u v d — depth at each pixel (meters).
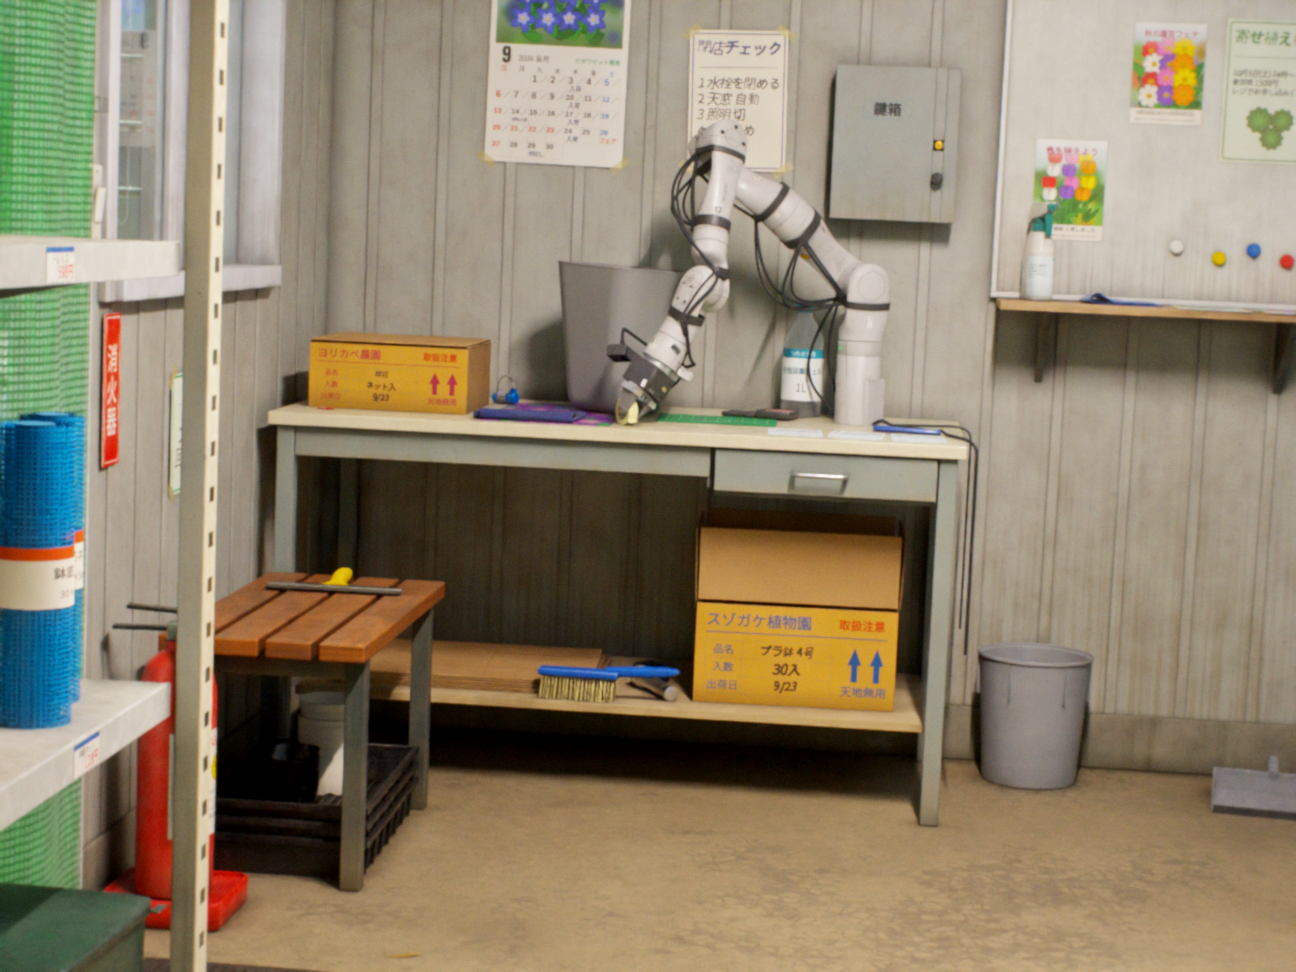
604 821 4.623
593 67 5.213
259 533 4.843
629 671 4.802
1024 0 5.097
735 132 4.834
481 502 5.342
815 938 3.927
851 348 4.966
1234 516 5.185
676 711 4.778
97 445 3.806
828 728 5.311
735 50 5.180
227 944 3.763
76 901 2.620
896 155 5.083
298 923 3.888
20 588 2.380
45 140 3.243
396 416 4.723
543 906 4.041
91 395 3.765
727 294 4.775
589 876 4.236
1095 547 5.221
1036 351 5.168
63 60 3.293
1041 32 5.101
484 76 5.243
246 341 4.666
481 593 5.364
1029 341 5.189
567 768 5.049
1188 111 5.087
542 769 5.031
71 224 3.458
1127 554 5.216
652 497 5.304
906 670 5.285
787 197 4.894
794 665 4.836
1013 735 5.032
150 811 3.846
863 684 4.832
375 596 4.486
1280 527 5.178
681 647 5.333
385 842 4.383
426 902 4.035
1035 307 4.947
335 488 5.371
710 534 4.803
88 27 3.467
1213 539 5.195
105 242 2.426
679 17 5.189
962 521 5.243
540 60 5.223
